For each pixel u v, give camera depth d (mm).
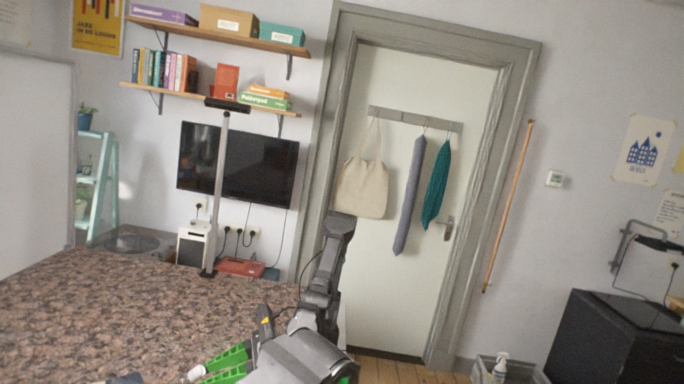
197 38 2107
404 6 2060
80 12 2073
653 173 2245
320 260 858
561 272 2393
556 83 2139
